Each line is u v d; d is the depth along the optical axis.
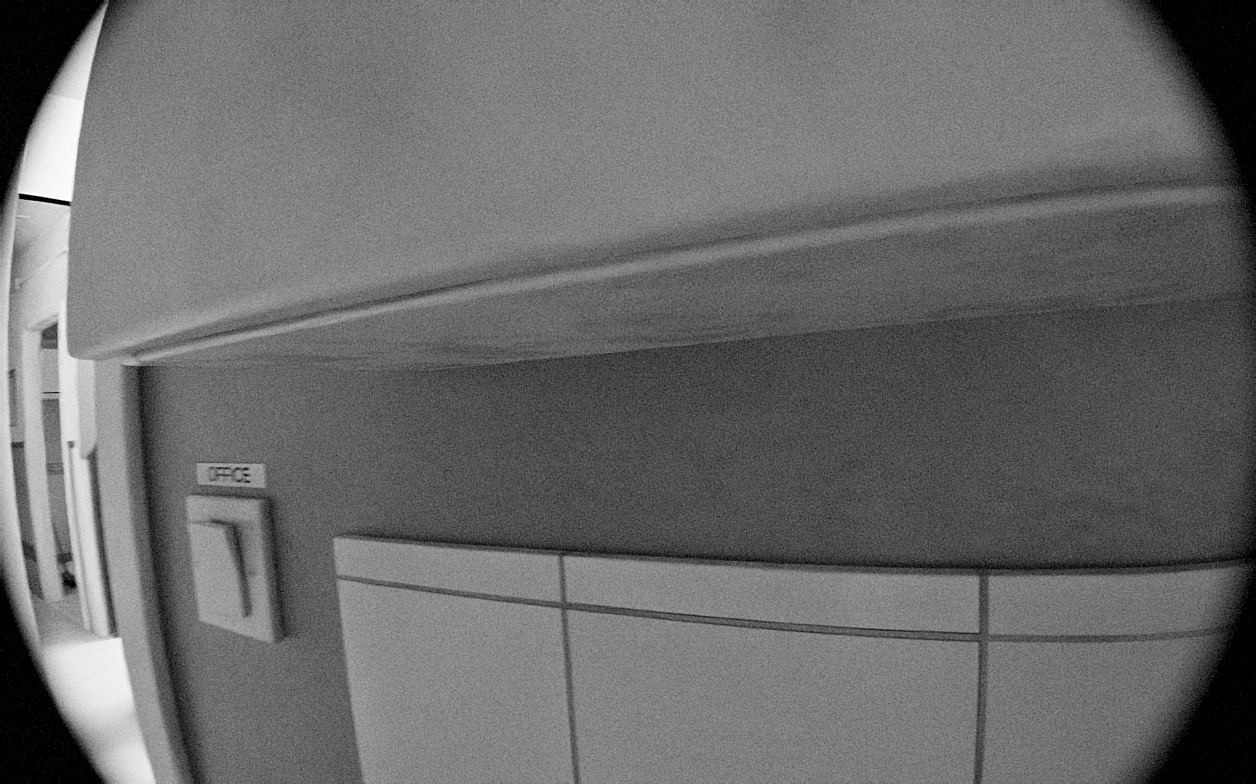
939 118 0.051
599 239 0.069
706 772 0.202
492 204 0.072
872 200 0.058
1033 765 0.158
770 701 0.192
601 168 0.066
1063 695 0.155
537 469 0.242
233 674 0.342
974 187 0.055
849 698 0.182
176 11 0.108
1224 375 0.145
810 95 0.056
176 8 0.108
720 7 0.060
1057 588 0.157
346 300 0.092
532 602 0.231
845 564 0.193
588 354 0.227
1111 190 0.058
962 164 0.052
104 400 0.381
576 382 0.233
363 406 0.283
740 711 0.197
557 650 0.227
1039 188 0.055
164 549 0.373
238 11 0.097
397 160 0.079
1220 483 0.145
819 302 0.123
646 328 0.151
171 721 0.370
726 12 0.059
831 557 0.194
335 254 0.084
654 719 0.210
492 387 0.251
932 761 0.171
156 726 0.371
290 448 0.308
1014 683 0.161
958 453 0.178
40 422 3.577
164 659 0.374
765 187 0.059
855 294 0.115
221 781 0.360
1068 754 0.154
